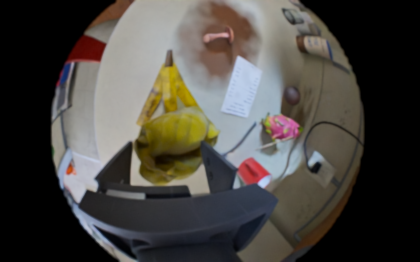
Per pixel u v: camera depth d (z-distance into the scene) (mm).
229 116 260
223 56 195
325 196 166
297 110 335
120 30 97
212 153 103
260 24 178
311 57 244
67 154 521
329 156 204
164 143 112
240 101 251
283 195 337
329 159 201
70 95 463
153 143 105
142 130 117
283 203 322
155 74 168
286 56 247
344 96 140
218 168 90
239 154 331
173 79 168
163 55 158
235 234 60
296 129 252
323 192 183
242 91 242
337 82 162
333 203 110
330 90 204
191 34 156
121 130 181
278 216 315
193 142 132
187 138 124
